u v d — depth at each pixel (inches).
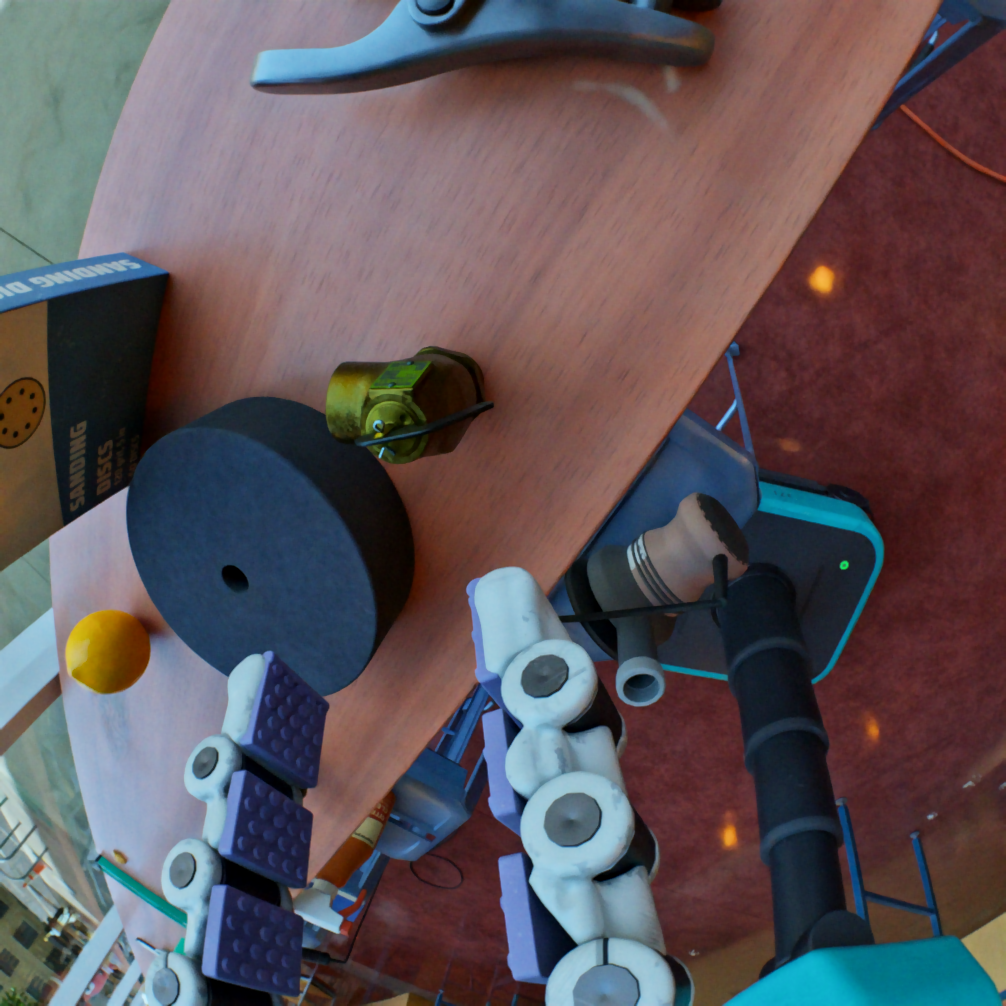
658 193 7.81
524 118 7.68
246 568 10.00
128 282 8.83
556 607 26.21
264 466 8.95
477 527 10.93
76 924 308.73
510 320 9.17
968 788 62.60
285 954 3.08
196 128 8.50
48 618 21.51
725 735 65.55
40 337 7.26
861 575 43.30
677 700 64.51
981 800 63.24
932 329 41.55
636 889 2.49
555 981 2.01
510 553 11.02
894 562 51.68
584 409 9.56
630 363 9.07
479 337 9.39
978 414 43.29
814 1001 12.97
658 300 8.54
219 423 9.10
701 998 108.65
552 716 3.18
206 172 8.88
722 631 43.82
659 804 73.32
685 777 70.00
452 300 9.21
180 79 8.04
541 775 2.96
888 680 57.63
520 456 10.15
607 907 2.38
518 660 3.56
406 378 7.27
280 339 10.10
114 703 17.54
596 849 2.47
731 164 7.35
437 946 113.41
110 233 9.76
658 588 19.77
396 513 10.65
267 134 8.41
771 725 30.91
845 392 46.24
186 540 10.08
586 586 21.58
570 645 3.49
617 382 9.25
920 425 45.48
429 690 13.06
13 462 7.78
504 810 2.86
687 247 8.08
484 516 10.80
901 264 40.01
